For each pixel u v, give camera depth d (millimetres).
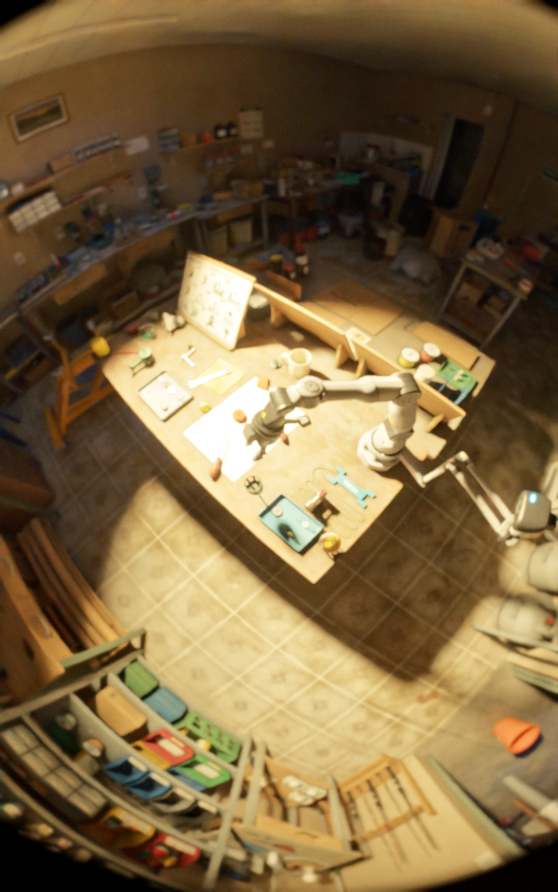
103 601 1370
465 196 2759
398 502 1724
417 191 3140
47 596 1195
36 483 1500
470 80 1011
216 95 1300
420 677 1181
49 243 1544
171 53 644
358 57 1134
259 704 1118
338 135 2520
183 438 983
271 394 508
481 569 1497
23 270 1517
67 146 972
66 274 1542
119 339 1211
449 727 942
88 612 1136
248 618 1396
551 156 1442
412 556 1565
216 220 2242
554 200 1928
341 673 1229
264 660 1271
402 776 673
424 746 878
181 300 1229
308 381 505
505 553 1533
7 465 1283
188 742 683
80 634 1061
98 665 1036
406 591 1465
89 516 1627
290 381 1095
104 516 1636
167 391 1068
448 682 1139
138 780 324
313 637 1346
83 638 1051
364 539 1621
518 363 2298
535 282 3073
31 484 1427
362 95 1981
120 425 1947
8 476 1221
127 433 1918
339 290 1440
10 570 787
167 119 1304
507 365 2276
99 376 1830
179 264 2468
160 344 1187
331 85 1676
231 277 1002
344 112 2177
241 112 1615
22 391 2101
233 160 2101
